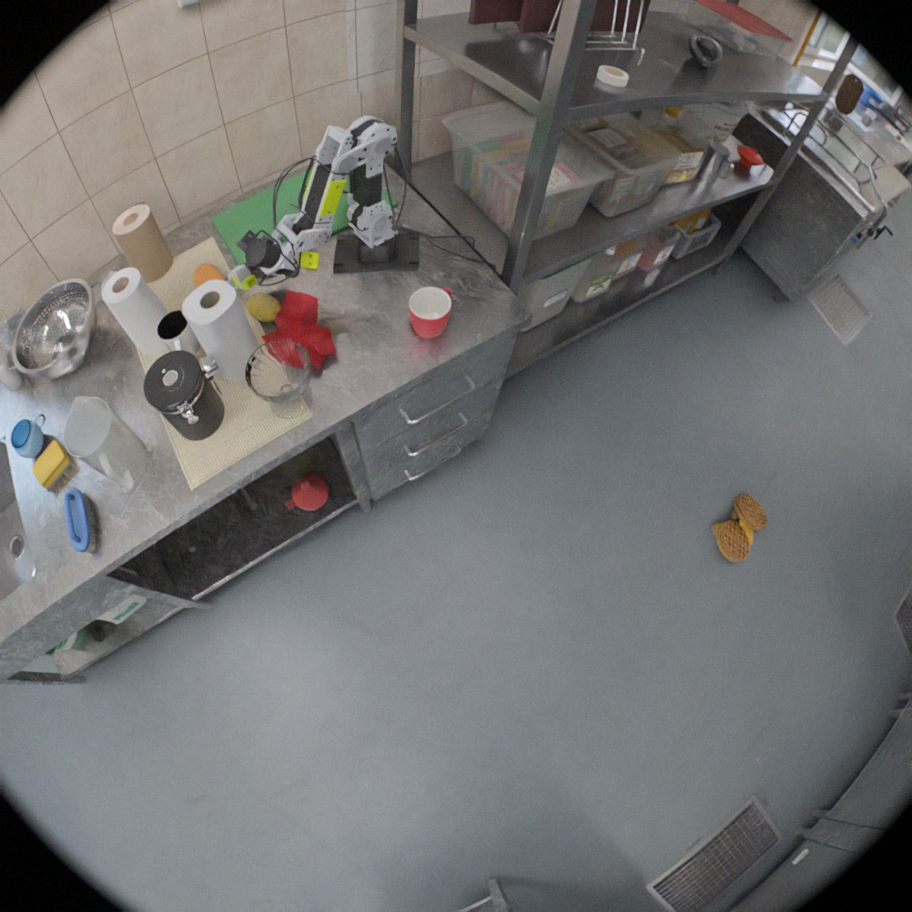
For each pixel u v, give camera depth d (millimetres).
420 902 1340
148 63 786
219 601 1714
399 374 1134
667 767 1598
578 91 859
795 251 2114
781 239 2151
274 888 1300
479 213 1427
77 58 620
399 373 1135
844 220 1731
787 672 1748
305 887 1321
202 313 890
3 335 1036
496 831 1485
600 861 1439
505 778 1568
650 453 2055
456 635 1751
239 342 997
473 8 859
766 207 2114
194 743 1502
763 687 1724
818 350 2377
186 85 926
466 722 1640
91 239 1128
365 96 1323
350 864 1387
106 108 816
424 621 1760
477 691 1683
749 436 2129
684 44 1102
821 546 1964
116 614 1382
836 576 1916
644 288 2117
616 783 1572
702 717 1676
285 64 1056
